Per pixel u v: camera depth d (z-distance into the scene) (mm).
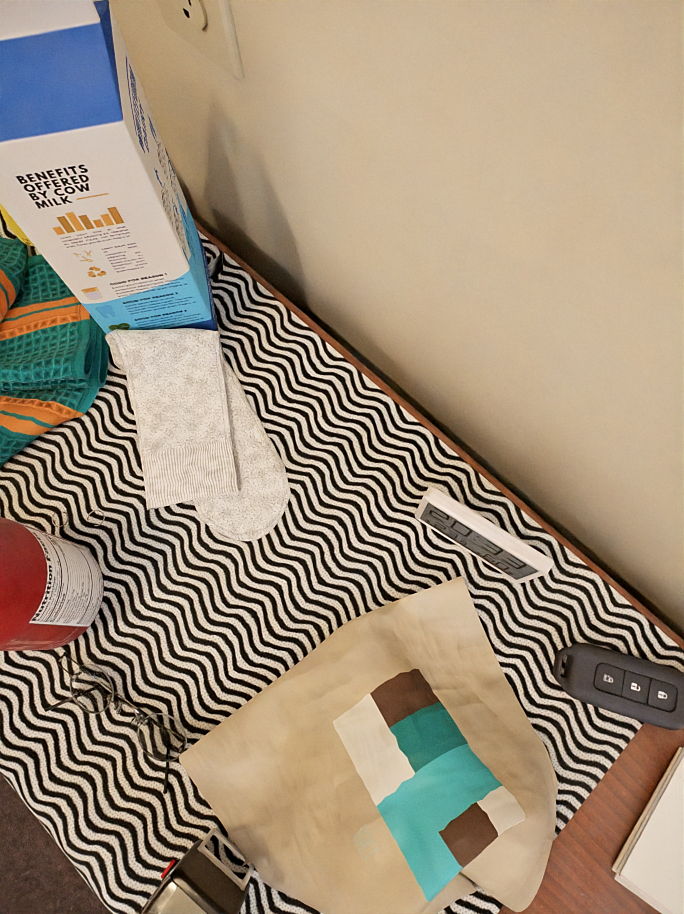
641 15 191
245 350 522
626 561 498
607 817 422
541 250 302
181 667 453
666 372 301
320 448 497
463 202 318
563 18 209
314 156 390
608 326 307
